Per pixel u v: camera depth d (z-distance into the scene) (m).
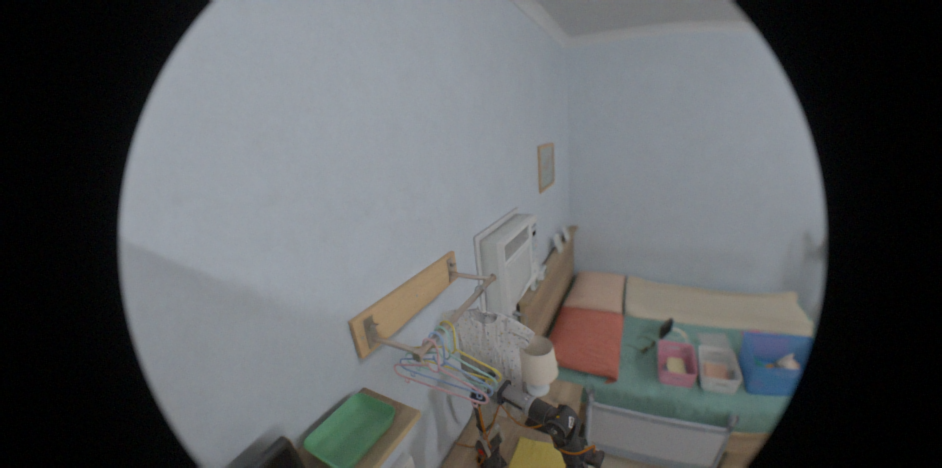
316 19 0.566
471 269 1.229
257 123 0.494
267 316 0.533
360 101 0.692
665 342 1.804
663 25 2.008
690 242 2.478
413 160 0.874
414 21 0.828
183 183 0.402
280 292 0.555
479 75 1.189
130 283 0.338
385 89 0.757
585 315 2.133
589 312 2.175
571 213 2.882
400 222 0.842
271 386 0.540
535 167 1.899
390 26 0.749
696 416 1.462
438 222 1.003
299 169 0.574
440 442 1.095
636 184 2.538
